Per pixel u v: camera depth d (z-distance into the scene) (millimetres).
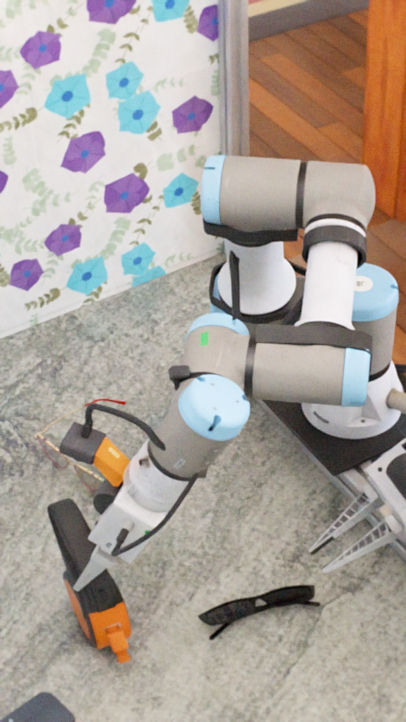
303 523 1589
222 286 1527
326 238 1305
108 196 1805
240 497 1624
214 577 1531
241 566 1542
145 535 1217
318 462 1648
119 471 1284
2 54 1573
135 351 1831
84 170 1755
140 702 1403
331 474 1593
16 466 1673
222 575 1533
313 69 3997
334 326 1259
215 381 1201
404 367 1705
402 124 3203
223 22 1707
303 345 1252
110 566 1312
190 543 1571
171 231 1909
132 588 1522
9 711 1396
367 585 1514
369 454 1609
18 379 1795
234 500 1620
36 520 1604
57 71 1632
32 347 1843
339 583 1518
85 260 1855
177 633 1472
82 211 1797
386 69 3156
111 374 1797
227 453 1681
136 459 1264
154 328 1866
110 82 1686
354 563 1540
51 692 1415
